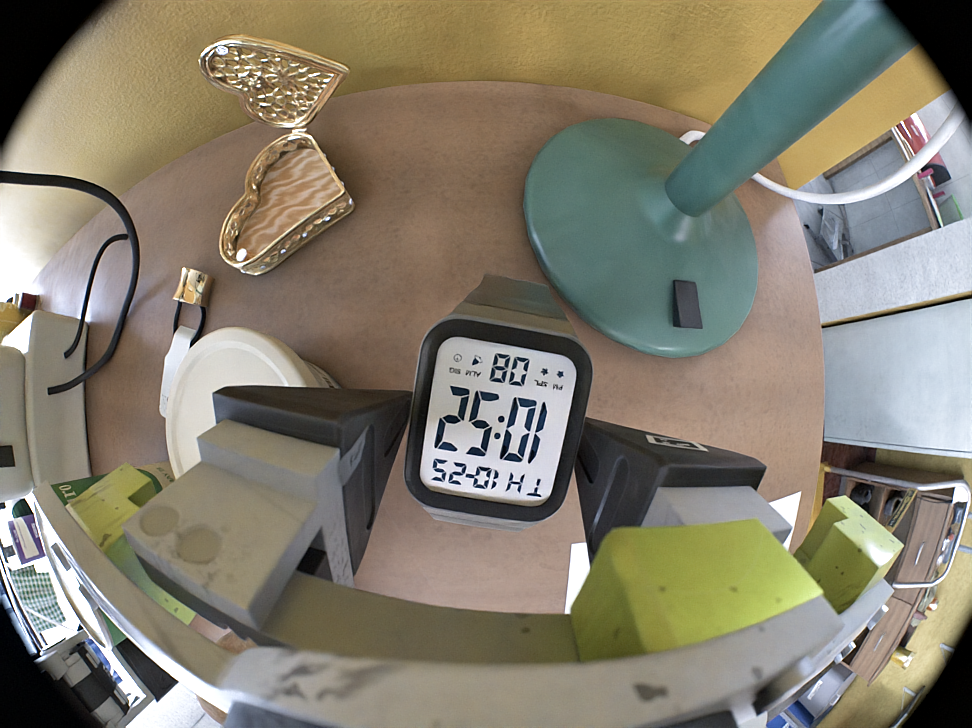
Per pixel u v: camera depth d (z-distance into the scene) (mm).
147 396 132
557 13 116
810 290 148
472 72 177
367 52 143
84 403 125
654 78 160
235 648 64
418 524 135
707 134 75
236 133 140
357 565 53
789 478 142
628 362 141
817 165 177
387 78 174
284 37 105
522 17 122
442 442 79
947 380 244
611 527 58
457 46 149
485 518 81
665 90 170
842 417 755
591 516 69
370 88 182
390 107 144
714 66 126
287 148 134
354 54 142
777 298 146
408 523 135
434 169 142
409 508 136
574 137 130
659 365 142
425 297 140
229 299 136
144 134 118
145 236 135
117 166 128
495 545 136
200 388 87
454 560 135
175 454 84
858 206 851
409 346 139
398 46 143
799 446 143
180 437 86
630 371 141
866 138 96
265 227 136
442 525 136
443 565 135
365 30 122
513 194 143
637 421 140
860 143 108
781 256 148
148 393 132
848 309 681
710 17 83
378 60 153
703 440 141
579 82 181
